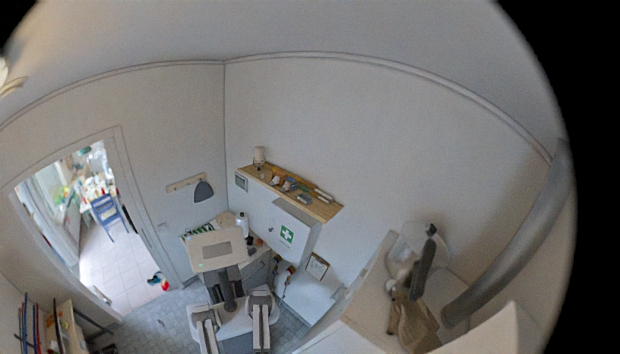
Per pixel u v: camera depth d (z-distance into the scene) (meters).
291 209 1.168
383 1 0.125
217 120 1.430
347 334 0.460
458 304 0.345
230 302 0.978
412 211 0.685
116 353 1.242
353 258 1.066
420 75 0.401
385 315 0.460
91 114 0.686
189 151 1.401
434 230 0.487
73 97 0.526
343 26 0.300
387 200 0.770
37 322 0.450
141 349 1.404
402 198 0.706
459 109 0.353
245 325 0.975
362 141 0.751
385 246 0.709
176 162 1.364
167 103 1.050
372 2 0.142
